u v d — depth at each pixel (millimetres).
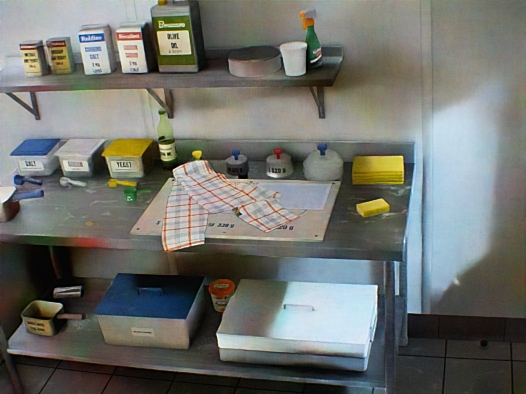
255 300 3320
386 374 2965
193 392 3452
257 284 3426
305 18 2885
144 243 2880
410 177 3113
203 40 3203
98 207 3142
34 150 3430
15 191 3148
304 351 3077
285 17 3075
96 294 3742
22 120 3601
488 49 2941
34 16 3326
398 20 2974
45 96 3509
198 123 3394
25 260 3813
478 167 3185
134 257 3829
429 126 3149
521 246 3309
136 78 3083
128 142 3397
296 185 3116
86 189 3302
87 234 2952
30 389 3556
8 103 3574
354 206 2947
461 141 3149
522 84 2973
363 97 3160
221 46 3198
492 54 2947
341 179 3155
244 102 3295
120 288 3448
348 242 2723
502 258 3359
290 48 2885
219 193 3110
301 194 3044
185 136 3439
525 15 2843
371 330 3182
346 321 3128
